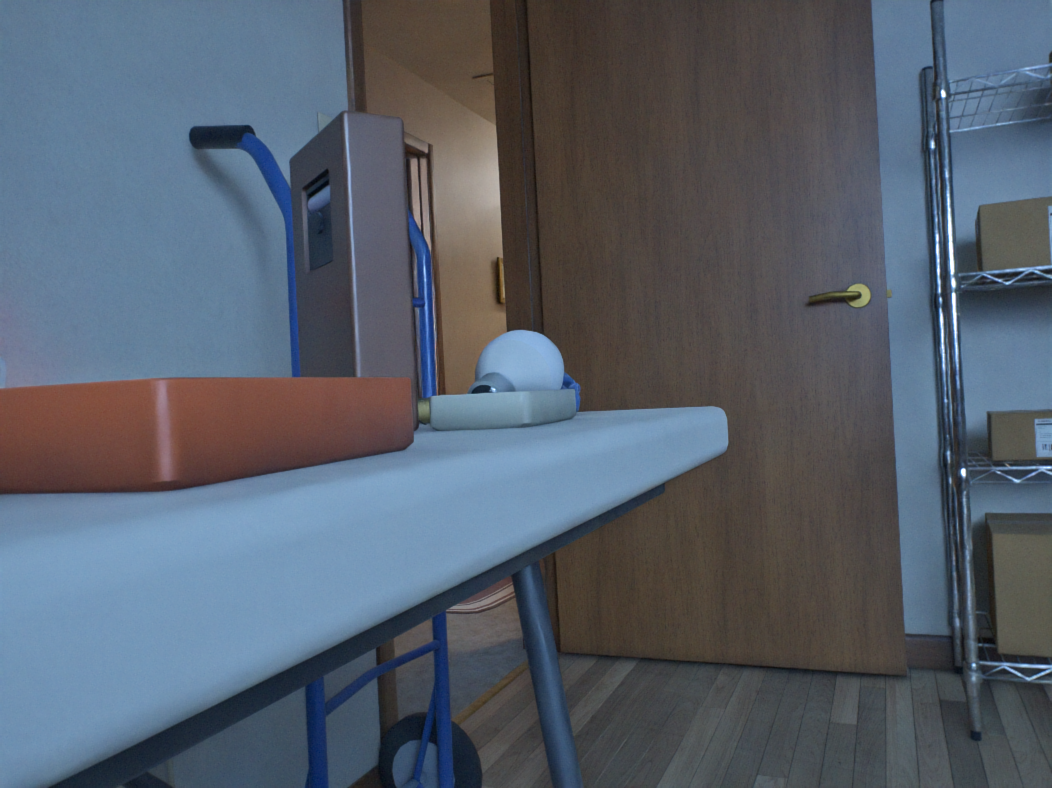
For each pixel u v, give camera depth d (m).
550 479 0.369
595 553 2.463
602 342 2.445
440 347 4.628
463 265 4.960
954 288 1.788
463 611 3.066
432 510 0.273
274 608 0.201
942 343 2.191
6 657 0.140
